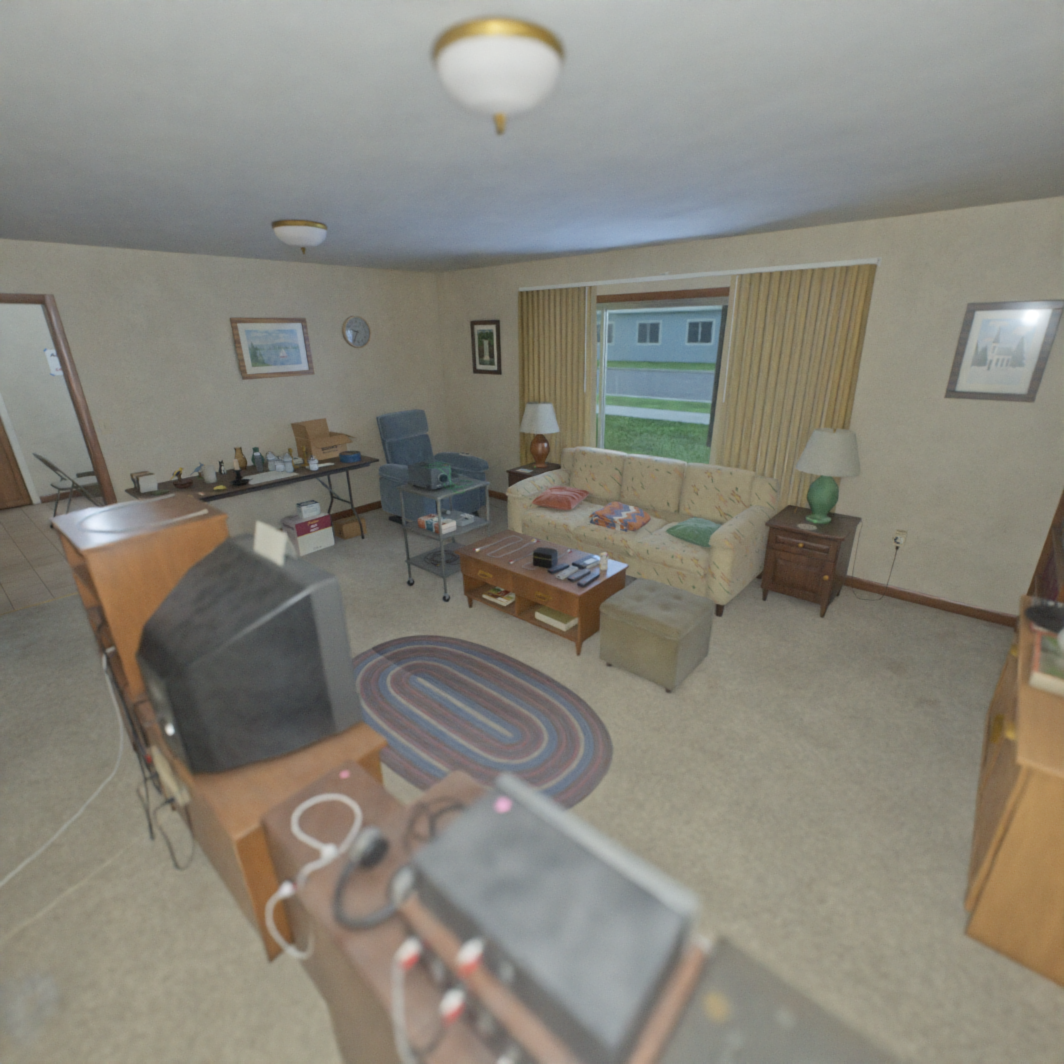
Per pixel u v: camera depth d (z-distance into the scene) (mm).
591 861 926
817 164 2154
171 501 2328
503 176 2237
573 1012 726
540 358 5096
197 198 2499
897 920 1769
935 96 1525
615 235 3718
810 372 3705
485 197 2585
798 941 1712
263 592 1677
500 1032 840
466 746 2532
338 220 3047
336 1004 1219
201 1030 1522
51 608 3918
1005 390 3132
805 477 3850
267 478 4392
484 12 1080
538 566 3359
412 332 5837
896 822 2115
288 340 4851
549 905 857
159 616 1775
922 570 3681
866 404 3620
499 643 3374
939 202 2884
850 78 1403
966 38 1215
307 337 4959
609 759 2441
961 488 3413
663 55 1265
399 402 5910
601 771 2374
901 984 1597
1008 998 1558
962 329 3169
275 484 4352
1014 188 2609
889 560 3795
